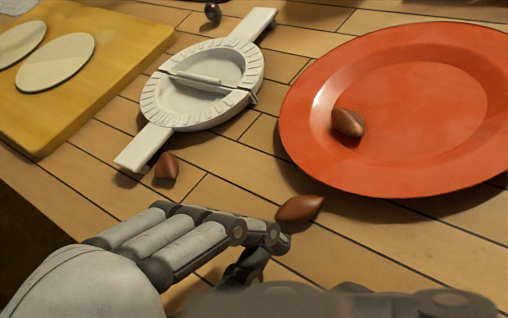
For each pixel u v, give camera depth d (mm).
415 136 342
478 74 354
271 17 489
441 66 375
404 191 304
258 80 428
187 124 423
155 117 448
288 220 327
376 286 289
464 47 367
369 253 304
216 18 542
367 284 292
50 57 614
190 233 224
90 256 200
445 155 319
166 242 229
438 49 379
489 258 275
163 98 478
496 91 336
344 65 405
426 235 298
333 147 357
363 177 324
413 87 372
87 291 184
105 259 198
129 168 417
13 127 546
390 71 393
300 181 361
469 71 360
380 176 320
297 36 481
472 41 366
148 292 191
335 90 398
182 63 496
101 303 183
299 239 329
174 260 206
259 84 435
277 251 274
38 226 1785
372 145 351
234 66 474
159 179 422
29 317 179
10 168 523
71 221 430
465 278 273
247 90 427
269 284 104
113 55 568
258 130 415
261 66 437
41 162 508
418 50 388
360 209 326
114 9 686
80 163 481
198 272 343
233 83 457
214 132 435
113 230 240
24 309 181
